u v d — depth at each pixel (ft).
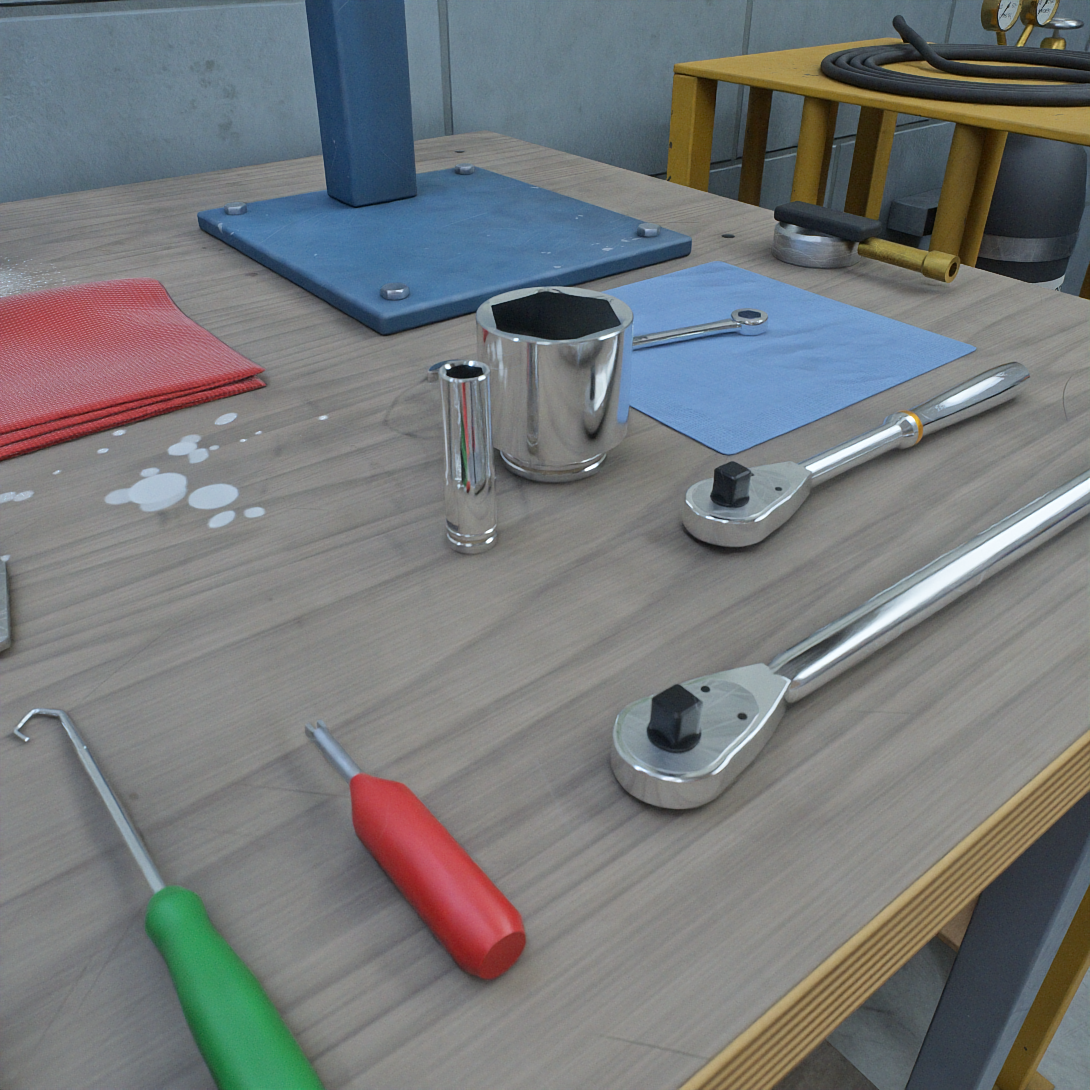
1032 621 1.006
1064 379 1.504
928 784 0.822
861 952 0.720
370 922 0.711
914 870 0.750
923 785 0.821
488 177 2.379
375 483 1.234
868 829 0.783
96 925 0.708
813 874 0.747
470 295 1.705
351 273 1.784
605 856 0.760
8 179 2.396
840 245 1.914
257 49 2.621
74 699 0.904
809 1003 0.694
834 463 1.203
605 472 1.259
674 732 0.779
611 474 1.255
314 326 1.674
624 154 3.556
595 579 1.064
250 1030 0.591
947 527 1.154
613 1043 0.637
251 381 1.468
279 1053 0.578
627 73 3.407
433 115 3.022
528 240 1.955
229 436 1.338
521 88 3.173
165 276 1.886
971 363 1.554
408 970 0.679
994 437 1.344
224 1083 0.572
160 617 1.006
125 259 1.970
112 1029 0.643
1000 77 2.866
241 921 0.711
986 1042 2.229
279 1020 0.605
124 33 2.414
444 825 0.784
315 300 1.779
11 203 2.314
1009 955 2.085
